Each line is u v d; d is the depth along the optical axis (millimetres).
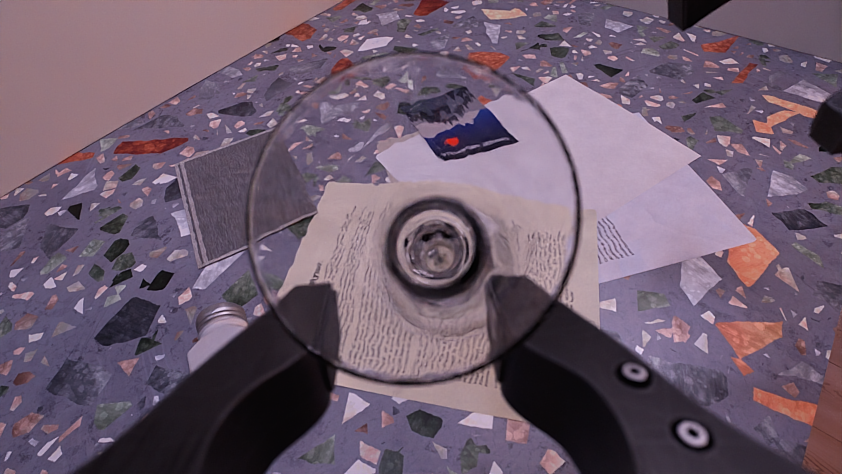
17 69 473
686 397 73
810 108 517
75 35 501
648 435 67
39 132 517
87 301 413
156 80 596
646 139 498
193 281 419
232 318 349
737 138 492
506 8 722
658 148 488
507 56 630
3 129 488
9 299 421
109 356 375
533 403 91
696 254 399
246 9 650
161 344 379
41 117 511
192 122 582
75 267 440
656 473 61
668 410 70
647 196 446
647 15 679
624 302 375
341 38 696
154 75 591
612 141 500
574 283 387
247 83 632
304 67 648
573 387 80
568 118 530
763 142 485
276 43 701
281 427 87
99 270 435
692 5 140
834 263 384
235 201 480
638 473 61
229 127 569
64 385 361
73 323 399
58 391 358
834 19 546
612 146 494
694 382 329
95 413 345
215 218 466
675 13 147
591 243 407
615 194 449
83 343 385
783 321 354
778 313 358
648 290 380
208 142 552
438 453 311
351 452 315
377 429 324
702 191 445
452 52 646
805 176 450
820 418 1001
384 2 766
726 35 629
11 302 418
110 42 532
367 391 342
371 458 312
